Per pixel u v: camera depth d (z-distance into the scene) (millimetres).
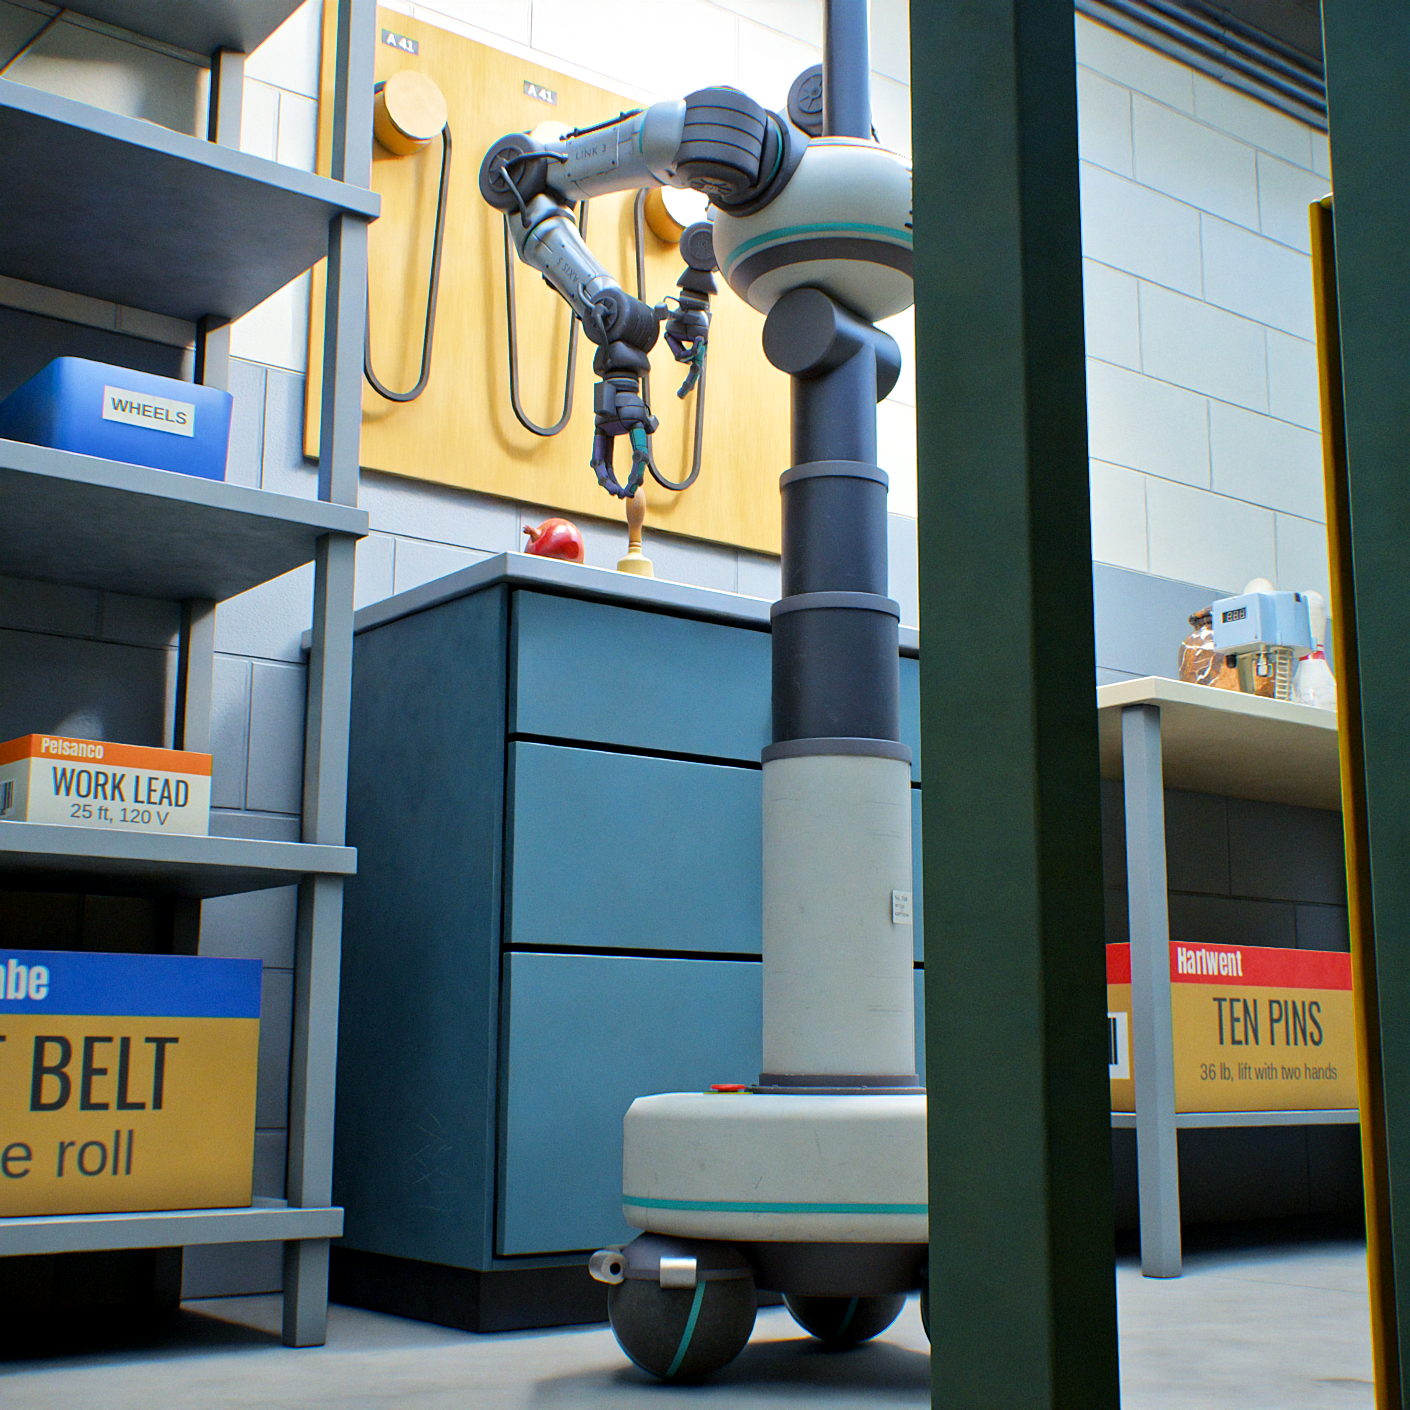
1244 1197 3597
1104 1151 545
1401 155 753
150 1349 1956
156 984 1976
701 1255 1740
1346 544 820
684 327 2345
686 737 2284
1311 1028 3004
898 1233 1692
